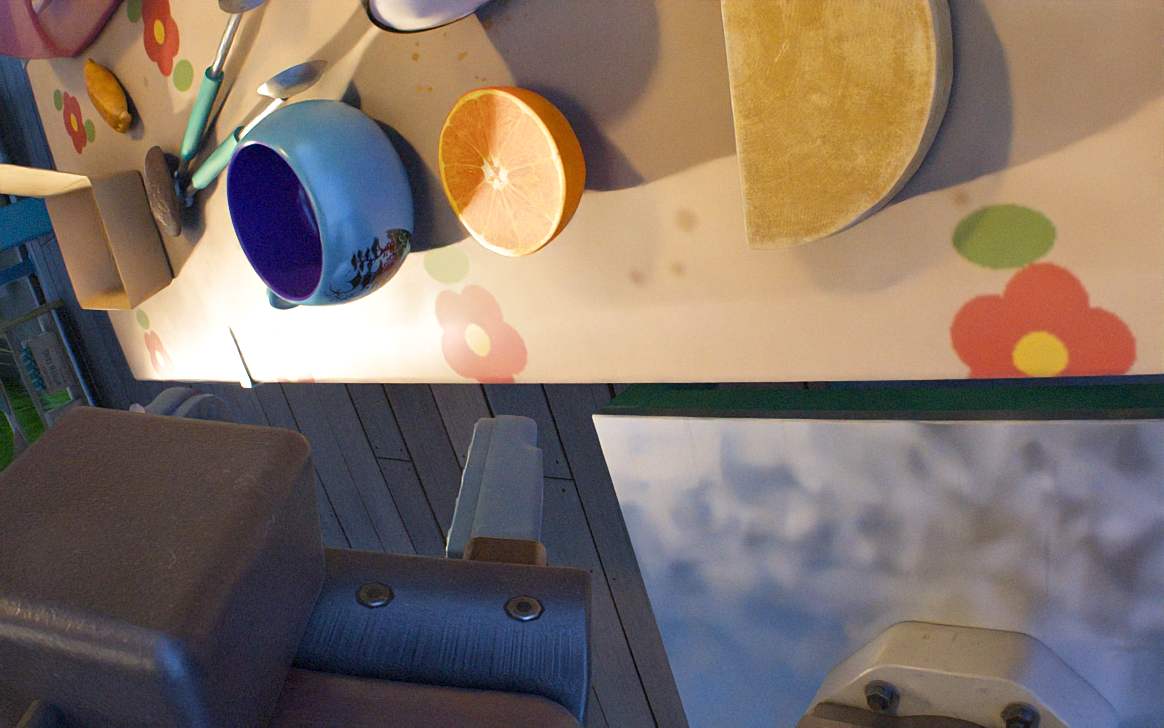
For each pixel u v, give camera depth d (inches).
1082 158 8.41
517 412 65.97
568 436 63.26
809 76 9.04
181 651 2.02
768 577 22.26
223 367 25.57
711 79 11.13
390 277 15.98
